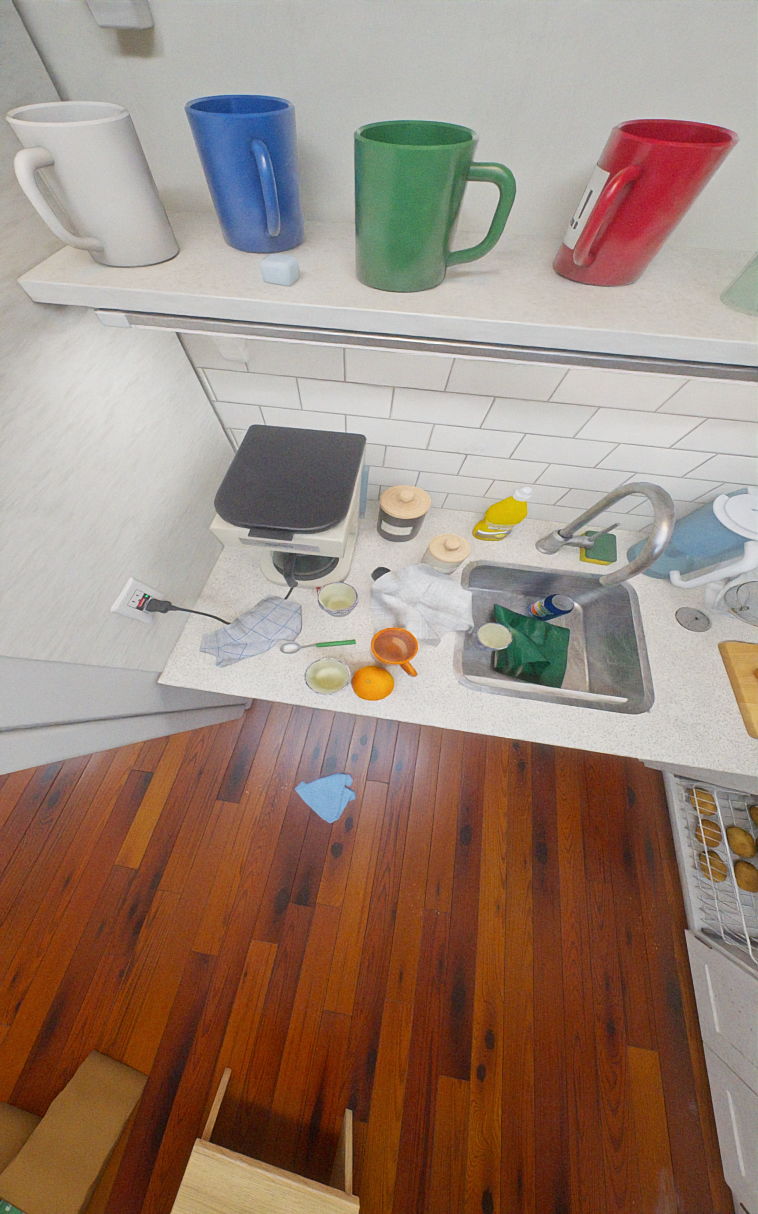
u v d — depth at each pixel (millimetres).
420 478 833
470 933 1168
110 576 531
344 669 673
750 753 667
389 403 634
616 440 639
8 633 399
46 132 256
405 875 1239
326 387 620
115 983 1104
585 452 678
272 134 285
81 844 1271
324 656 748
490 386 571
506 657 849
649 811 1337
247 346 563
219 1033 1056
